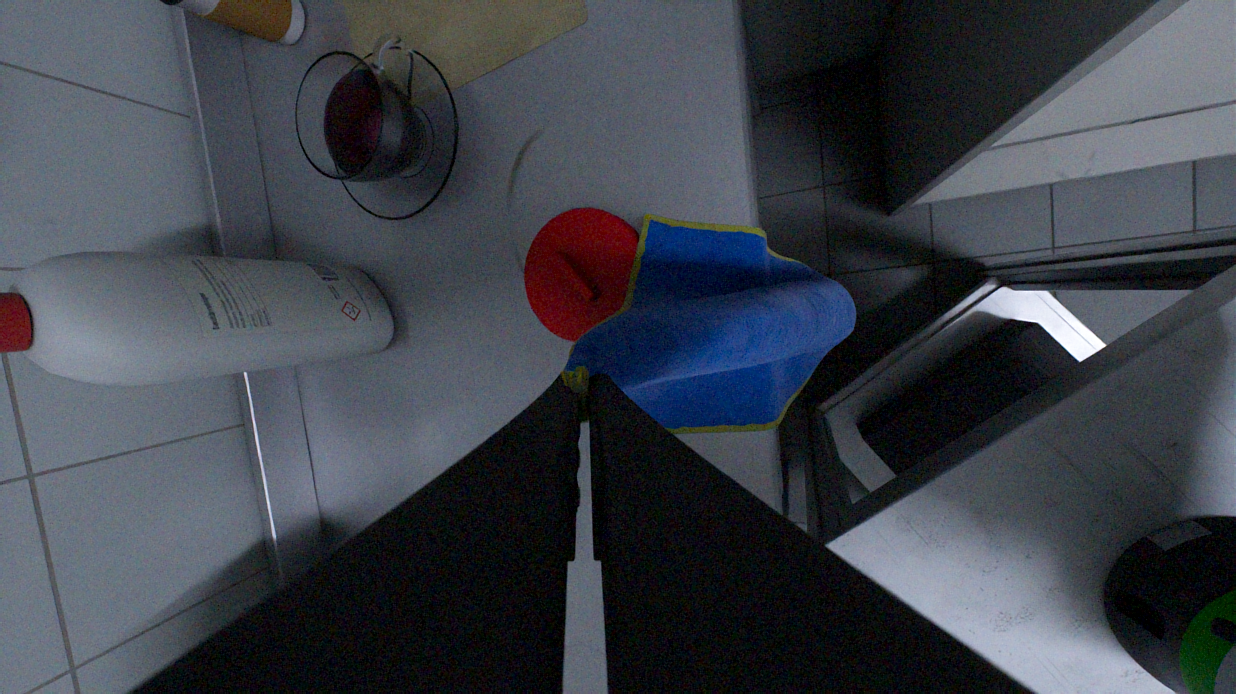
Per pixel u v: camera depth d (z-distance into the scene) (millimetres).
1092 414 383
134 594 386
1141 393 370
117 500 380
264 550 479
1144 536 380
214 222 447
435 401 437
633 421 85
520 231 383
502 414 411
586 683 411
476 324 410
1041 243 929
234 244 456
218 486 446
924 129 705
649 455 71
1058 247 920
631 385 143
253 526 472
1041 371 752
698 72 318
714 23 311
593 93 347
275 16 413
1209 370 355
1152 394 368
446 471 65
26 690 330
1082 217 902
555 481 63
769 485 333
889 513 447
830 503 542
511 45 366
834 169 1046
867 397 940
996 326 849
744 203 317
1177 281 467
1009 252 949
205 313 302
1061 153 827
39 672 336
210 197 445
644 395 332
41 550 341
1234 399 352
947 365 866
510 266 390
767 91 1077
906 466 839
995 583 422
